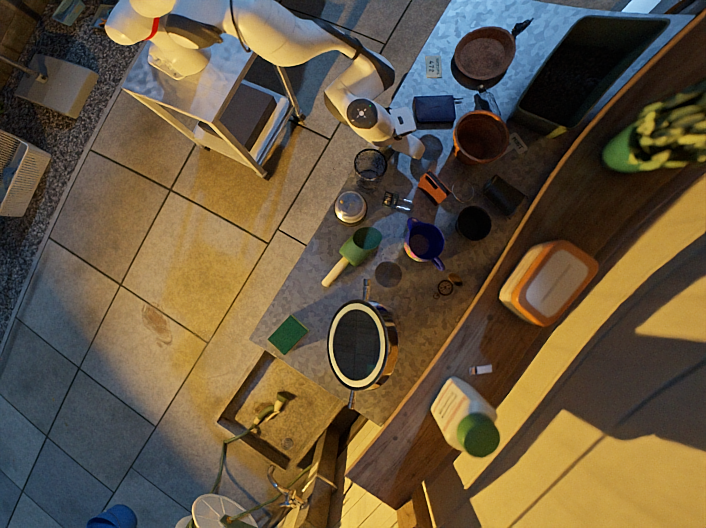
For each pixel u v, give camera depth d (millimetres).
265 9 606
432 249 1005
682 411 339
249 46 691
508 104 860
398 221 1042
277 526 1848
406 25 1537
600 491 358
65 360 2587
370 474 695
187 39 682
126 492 2554
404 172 1012
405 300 1067
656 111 398
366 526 934
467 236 967
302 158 1863
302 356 1206
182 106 1217
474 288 983
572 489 391
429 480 786
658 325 415
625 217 475
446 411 548
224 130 1290
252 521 1804
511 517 460
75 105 2246
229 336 2143
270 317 1228
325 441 1743
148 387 2375
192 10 640
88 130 2298
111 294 2384
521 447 536
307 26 655
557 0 1318
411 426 656
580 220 497
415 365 1079
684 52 439
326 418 1887
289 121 1859
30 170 2341
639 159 413
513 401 640
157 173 2166
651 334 416
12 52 2361
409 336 1076
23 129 2488
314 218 1888
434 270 1023
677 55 441
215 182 2051
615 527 325
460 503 612
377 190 1051
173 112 2077
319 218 1879
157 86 1238
